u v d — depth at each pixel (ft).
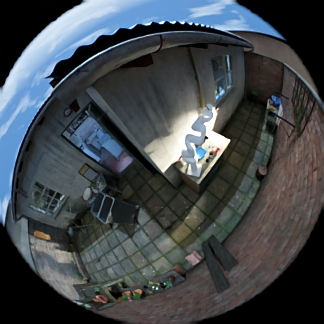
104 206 5.202
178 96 2.982
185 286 1.756
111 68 0.693
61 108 3.894
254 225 2.304
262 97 6.850
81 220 8.308
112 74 1.573
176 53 2.027
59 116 4.021
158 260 4.410
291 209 0.785
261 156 5.389
